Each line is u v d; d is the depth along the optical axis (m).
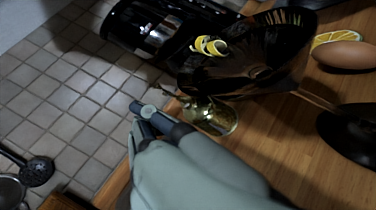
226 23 0.260
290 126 0.161
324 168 0.121
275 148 0.157
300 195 0.120
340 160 0.117
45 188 0.321
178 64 0.262
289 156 0.143
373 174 0.102
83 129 0.360
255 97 0.225
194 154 0.060
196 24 0.293
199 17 0.262
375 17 0.177
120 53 0.422
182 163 0.057
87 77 0.396
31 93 0.376
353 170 0.109
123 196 0.290
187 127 0.077
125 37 0.252
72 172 0.333
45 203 0.284
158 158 0.063
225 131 0.215
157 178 0.056
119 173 0.322
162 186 0.053
